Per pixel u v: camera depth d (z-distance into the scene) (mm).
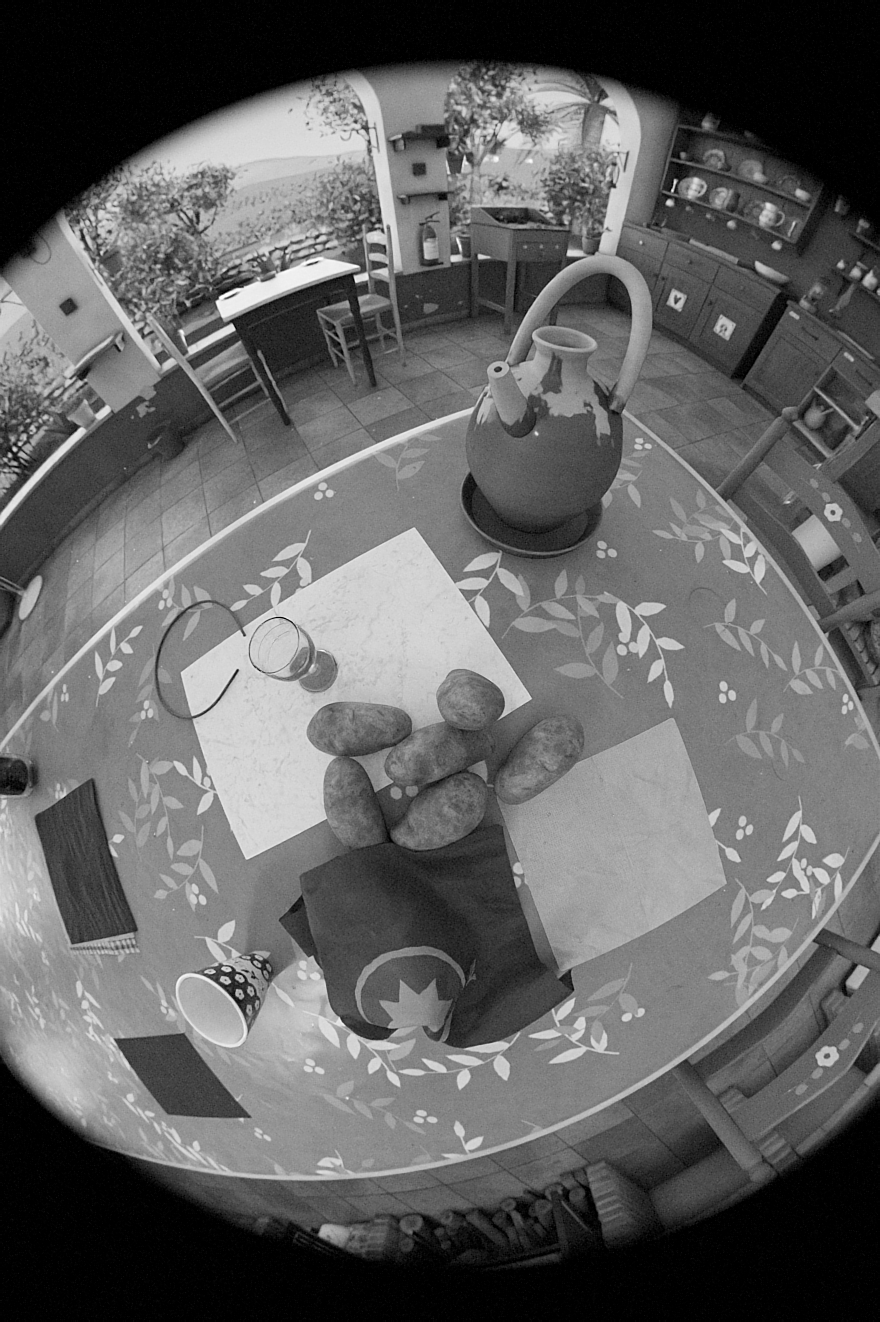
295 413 1604
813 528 1007
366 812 279
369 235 963
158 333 775
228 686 362
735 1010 221
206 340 1272
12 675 1219
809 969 261
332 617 384
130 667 377
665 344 1869
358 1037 246
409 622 378
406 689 358
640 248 1397
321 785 332
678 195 851
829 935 278
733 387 1712
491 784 329
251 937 282
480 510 412
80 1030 188
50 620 1309
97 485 1453
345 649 372
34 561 1403
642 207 1140
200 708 358
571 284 180
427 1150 178
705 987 243
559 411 227
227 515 1390
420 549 405
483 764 335
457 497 428
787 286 941
